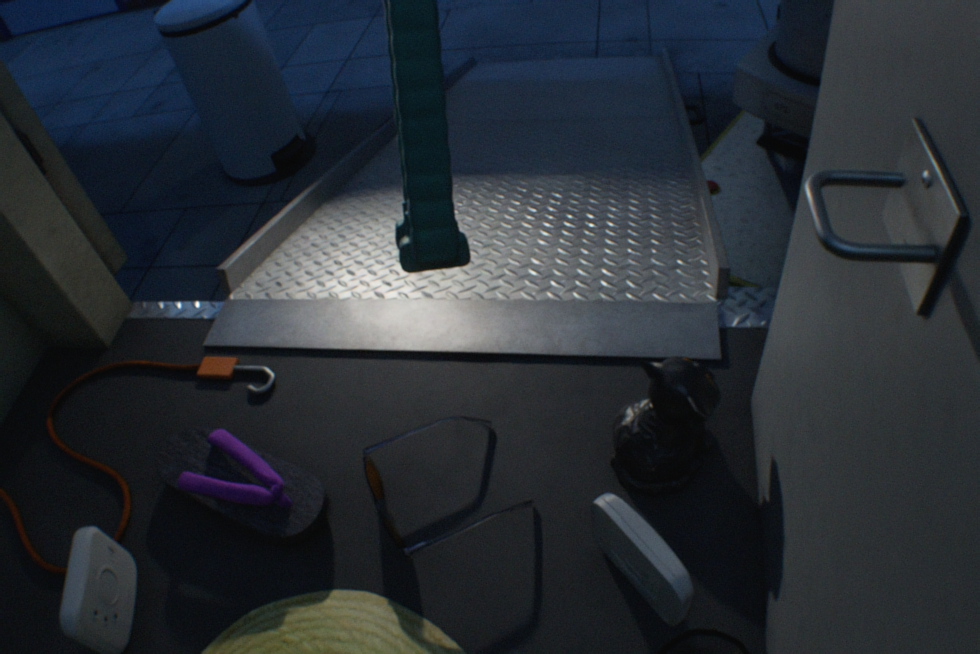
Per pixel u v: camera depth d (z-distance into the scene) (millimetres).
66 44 3628
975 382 231
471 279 943
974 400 231
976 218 230
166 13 1821
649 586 586
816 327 469
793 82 1049
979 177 226
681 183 1195
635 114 1638
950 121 247
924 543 268
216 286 1901
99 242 999
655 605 600
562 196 1185
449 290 922
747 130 1539
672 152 1354
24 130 834
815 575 437
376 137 1533
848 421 388
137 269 2021
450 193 490
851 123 379
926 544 266
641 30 2502
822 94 438
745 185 1414
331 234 1139
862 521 352
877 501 331
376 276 981
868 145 350
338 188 1345
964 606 226
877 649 309
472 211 1162
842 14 380
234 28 1839
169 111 2706
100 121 2788
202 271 1956
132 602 681
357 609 646
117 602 654
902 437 302
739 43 2353
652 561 546
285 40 2952
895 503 305
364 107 2410
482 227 1098
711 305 826
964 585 228
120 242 2135
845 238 399
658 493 677
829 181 301
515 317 862
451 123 1710
